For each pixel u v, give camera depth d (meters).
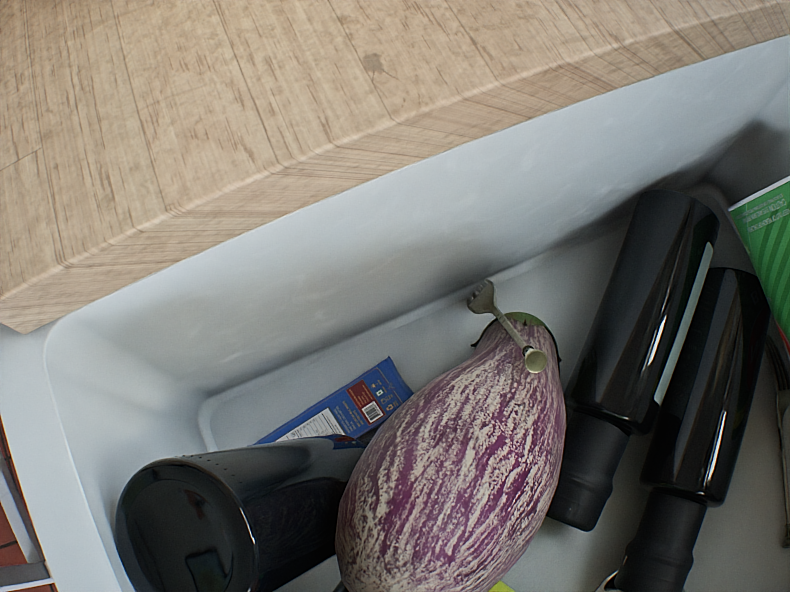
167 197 0.210
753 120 0.401
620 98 0.280
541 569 0.420
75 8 0.236
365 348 0.465
